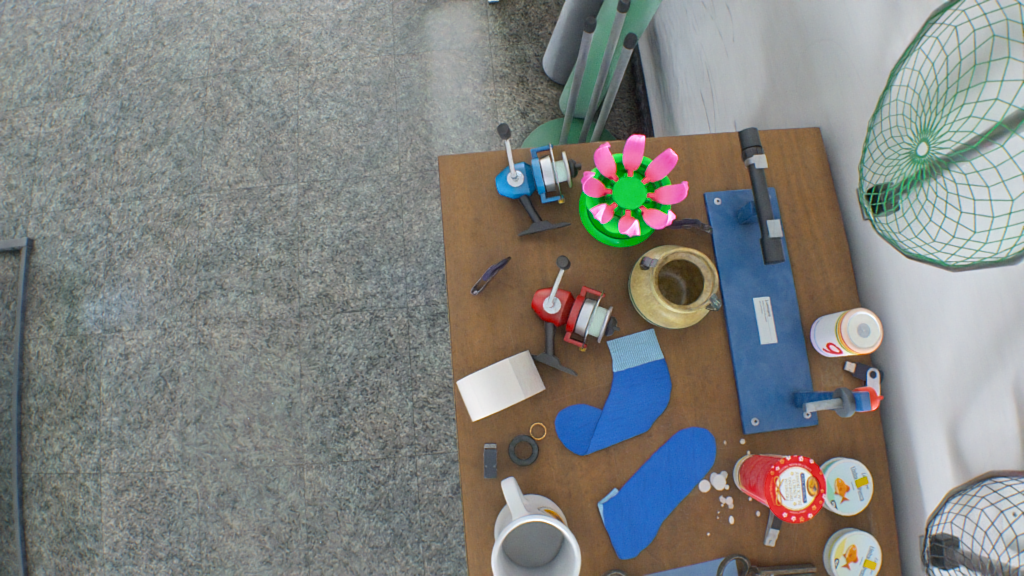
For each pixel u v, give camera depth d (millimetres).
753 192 673
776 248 645
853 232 737
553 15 1771
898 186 576
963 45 505
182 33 1765
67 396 1511
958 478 560
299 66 1733
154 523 1439
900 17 591
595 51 1363
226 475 1470
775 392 672
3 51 1767
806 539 642
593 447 658
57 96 1721
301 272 1591
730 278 703
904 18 585
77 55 1754
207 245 1608
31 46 1767
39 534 1423
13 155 1676
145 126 1692
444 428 1499
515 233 723
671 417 674
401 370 1532
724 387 682
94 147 1678
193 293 1577
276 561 1423
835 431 669
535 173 689
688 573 634
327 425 1500
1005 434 493
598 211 626
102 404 1507
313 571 1418
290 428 1498
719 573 619
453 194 735
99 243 1610
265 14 1777
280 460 1480
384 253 1603
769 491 551
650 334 693
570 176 690
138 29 1772
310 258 1600
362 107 1701
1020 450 473
